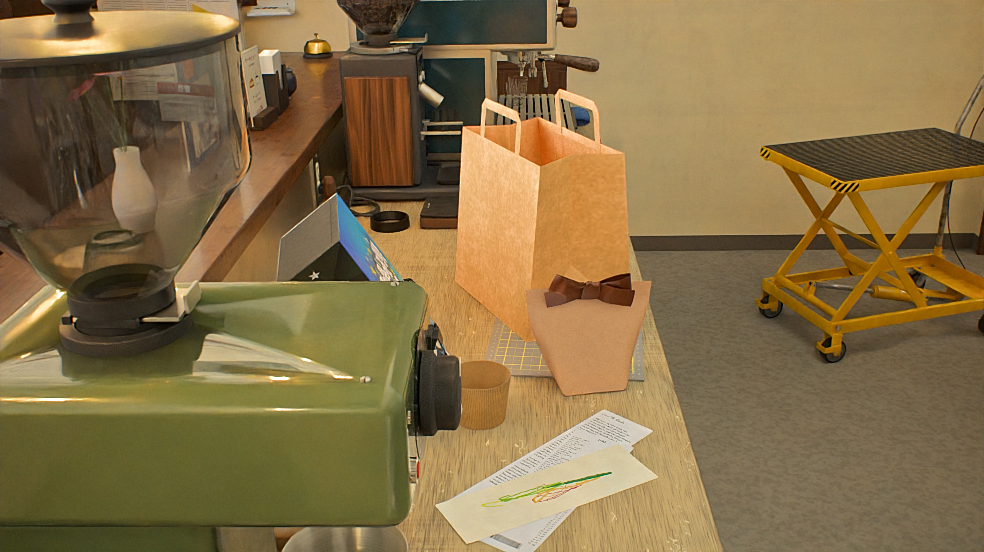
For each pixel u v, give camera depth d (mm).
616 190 1395
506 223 1433
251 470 599
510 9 2078
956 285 3508
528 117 2332
